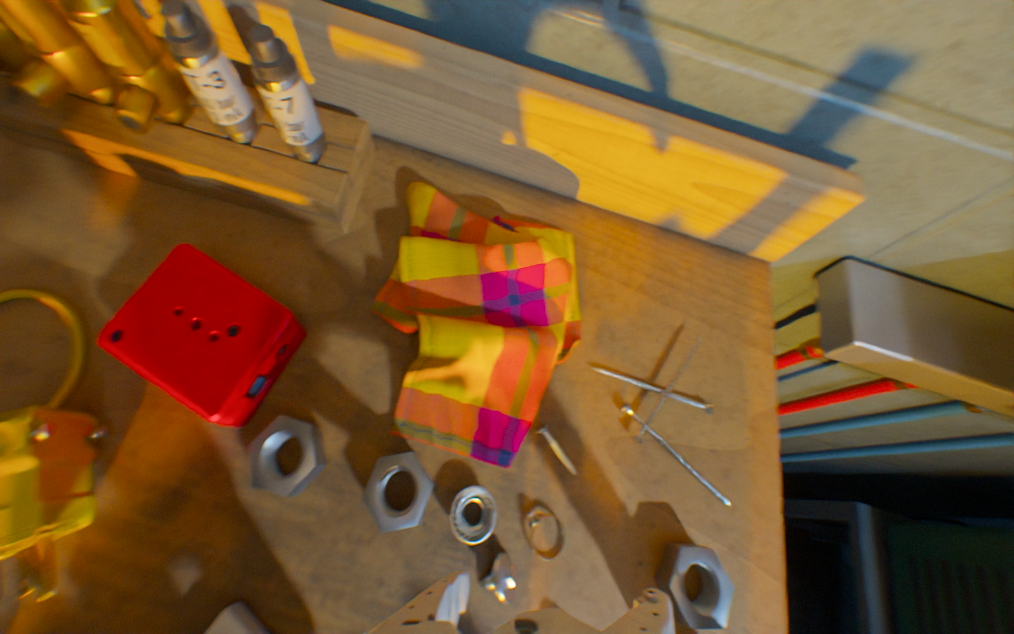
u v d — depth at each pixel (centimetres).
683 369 24.1
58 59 20.2
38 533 16.2
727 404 24.6
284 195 22.9
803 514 82.5
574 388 23.8
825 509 78.0
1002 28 16.8
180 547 19.0
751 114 22.8
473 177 28.2
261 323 20.2
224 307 20.2
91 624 17.7
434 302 23.0
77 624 17.6
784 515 87.6
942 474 63.9
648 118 22.4
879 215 26.2
